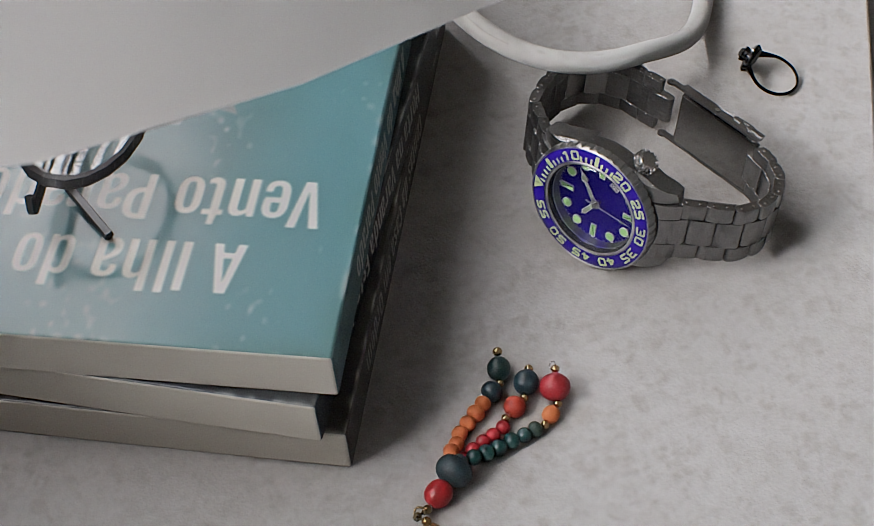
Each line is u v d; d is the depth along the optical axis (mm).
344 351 418
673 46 520
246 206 438
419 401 456
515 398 446
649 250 471
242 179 445
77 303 418
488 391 450
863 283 475
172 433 441
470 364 463
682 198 460
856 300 471
